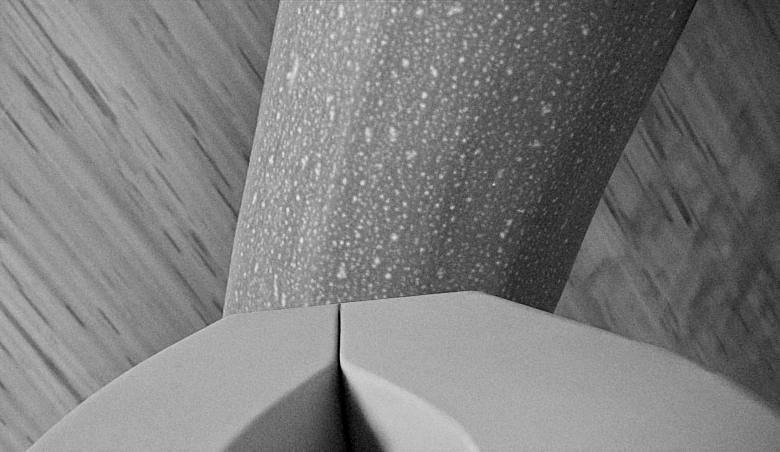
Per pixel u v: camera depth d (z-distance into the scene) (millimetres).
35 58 206
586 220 194
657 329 255
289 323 153
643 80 185
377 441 133
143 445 119
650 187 246
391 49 178
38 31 206
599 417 114
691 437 109
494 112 177
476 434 114
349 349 140
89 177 214
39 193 212
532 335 137
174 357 144
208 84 216
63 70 208
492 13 173
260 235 195
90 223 216
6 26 204
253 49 217
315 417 133
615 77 180
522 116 178
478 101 177
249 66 217
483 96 176
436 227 183
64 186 213
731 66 245
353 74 180
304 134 187
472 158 179
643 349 129
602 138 186
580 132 182
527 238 186
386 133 180
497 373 127
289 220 190
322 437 134
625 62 180
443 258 184
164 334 224
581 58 176
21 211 212
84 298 219
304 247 189
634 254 249
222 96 217
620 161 243
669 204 249
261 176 195
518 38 174
